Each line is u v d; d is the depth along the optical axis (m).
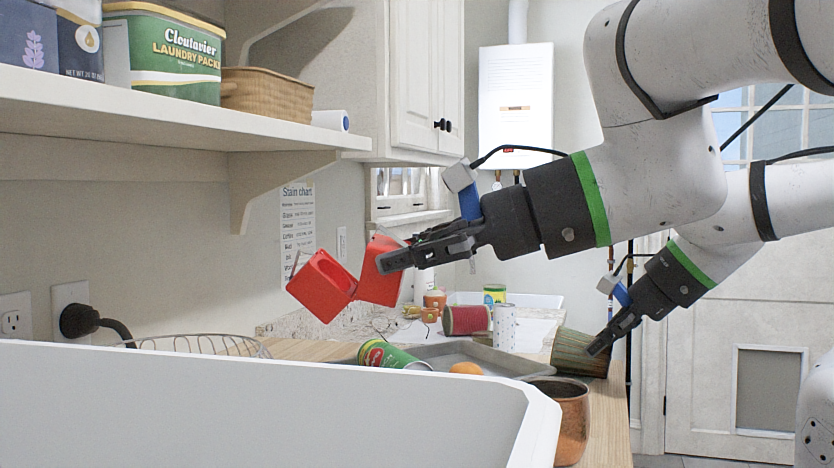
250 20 1.303
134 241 1.106
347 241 2.018
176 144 1.105
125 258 1.086
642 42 0.543
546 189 0.645
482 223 0.674
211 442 0.346
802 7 0.374
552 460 0.229
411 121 1.516
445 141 1.790
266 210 1.534
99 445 0.366
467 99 3.372
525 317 2.074
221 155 1.316
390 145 1.402
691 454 3.198
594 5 3.169
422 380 0.315
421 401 0.315
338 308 0.714
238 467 0.342
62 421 0.373
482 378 0.309
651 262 1.082
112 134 0.891
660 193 0.622
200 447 0.348
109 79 0.791
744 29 0.434
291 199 1.652
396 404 0.318
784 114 8.819
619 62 0.578
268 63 1.432
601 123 0.655
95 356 0.367
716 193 0.629
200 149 1.254
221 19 1.308
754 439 3.115
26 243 0.900
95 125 0.761
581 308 3.291
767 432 3.100
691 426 3.193
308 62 1.406
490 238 0.665
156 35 0.786
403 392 0.317
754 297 3.070
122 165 1.048
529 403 0.273
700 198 0.625
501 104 3.152
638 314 1.082
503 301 2.013
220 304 1.356
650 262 1.084
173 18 0.808
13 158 0.855
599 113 0.650
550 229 0.644
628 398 3.195
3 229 0.865
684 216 0.638
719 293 3.110
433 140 1.666
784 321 3.049
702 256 1.021
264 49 1.432
